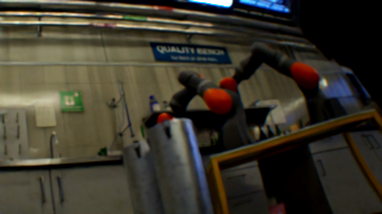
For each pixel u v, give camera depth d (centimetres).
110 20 333.8
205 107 317.6
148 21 341.7
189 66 338.3
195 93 227.0
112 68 315.6
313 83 178.7
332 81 398.7
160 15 354.4
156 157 105.3
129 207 187.3
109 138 280.0
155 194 111.7
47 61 304.2
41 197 180.1
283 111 342.2
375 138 267.2
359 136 263.3
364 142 260.8
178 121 104.7
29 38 312.6
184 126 104.6
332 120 157.9
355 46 81.2
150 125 294.4
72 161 190.2
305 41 409.2
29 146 262.0
